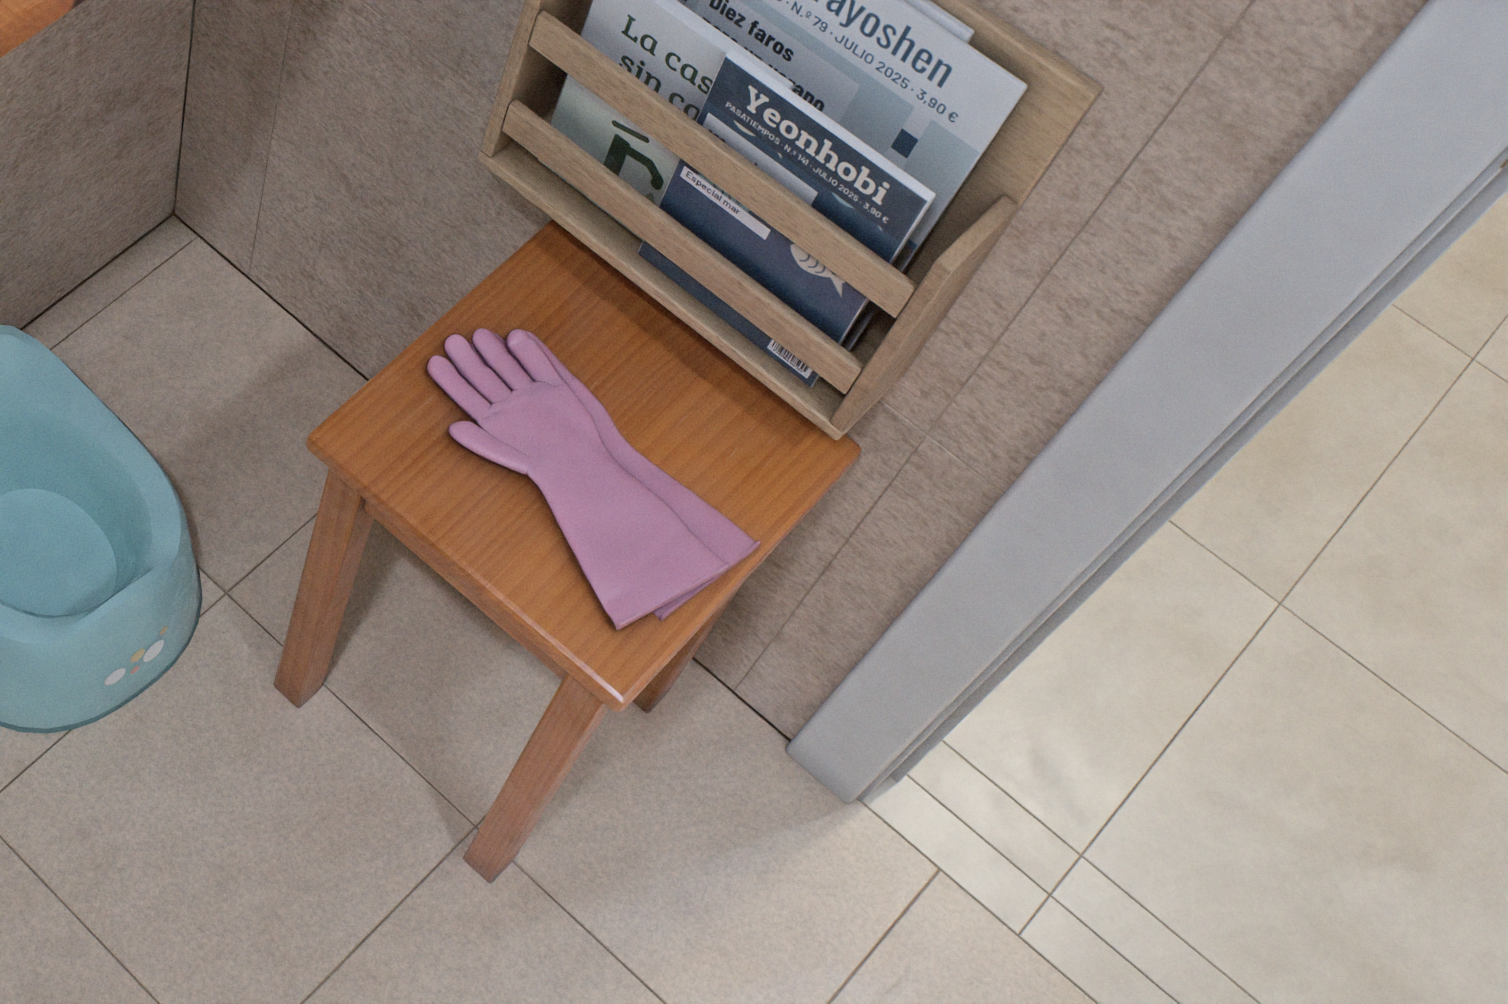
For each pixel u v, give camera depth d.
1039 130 1.153
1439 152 0.981
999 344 1.293
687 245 1.328
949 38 1.147
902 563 1.499
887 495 1.465
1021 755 1.764
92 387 1.911
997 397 1.323
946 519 1.433
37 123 1.698
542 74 1.391
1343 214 1.039
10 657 1.641
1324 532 1.904
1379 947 1.690
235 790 1.705
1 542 1.778
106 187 1.875
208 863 1.670
